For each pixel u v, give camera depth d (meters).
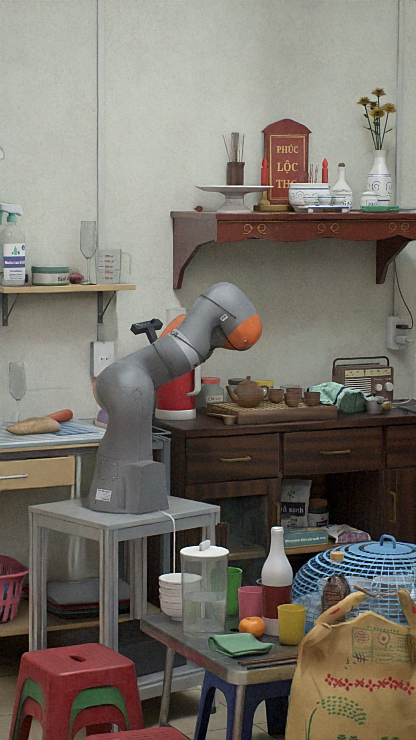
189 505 5.377
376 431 6.137
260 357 6.384
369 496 6.248
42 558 5.356
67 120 5.968
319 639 4.071
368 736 4.037
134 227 6.116
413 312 6.648
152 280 6.166
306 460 6.026
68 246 6.016
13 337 5.964
